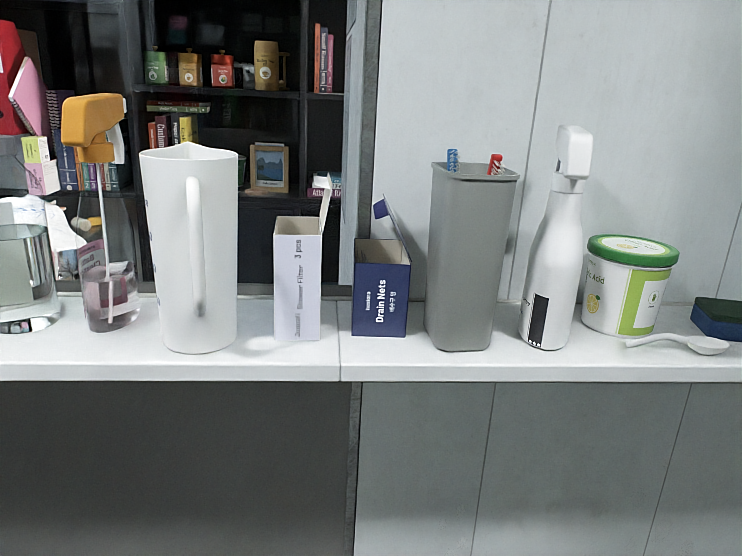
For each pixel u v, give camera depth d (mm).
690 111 674
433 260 592
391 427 796
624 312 637
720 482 879
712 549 927
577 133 545
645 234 725
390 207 686
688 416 830
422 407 788
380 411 785
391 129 654
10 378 535
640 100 665
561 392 798
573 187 569
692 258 742
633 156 688
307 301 588
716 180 707
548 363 580
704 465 864
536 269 594
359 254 691
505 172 565
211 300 545
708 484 878
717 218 725
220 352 568
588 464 846
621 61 648
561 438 826
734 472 874
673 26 639
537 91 652
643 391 808
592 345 627
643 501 880
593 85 655
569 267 572
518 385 788
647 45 644
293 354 572
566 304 587
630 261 612
